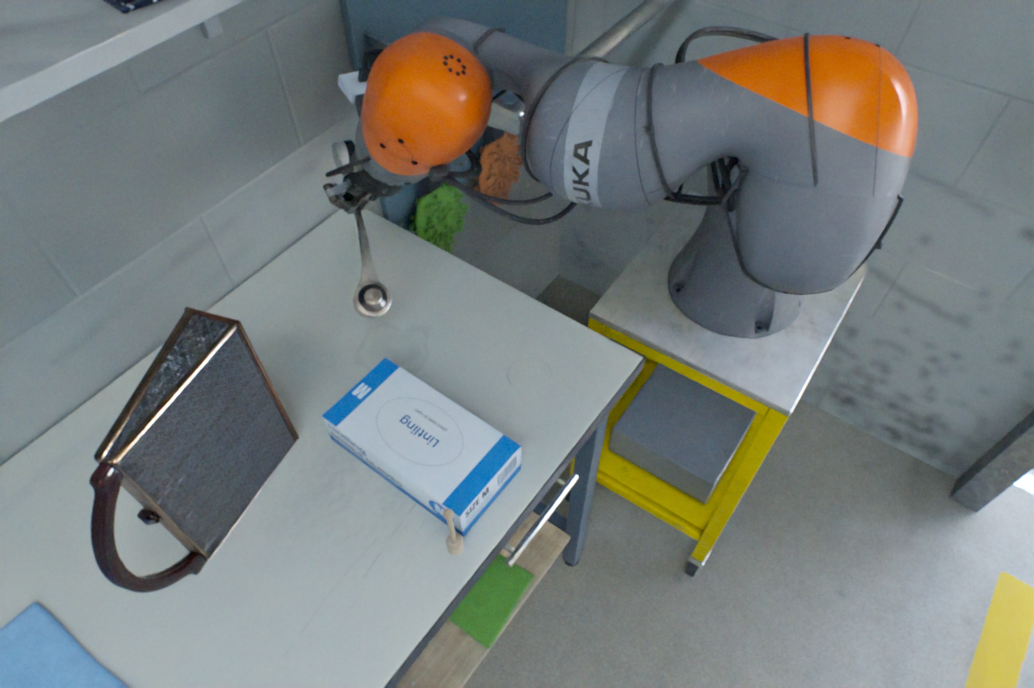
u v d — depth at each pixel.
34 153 0.814
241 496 0.901
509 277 2.043
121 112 0.873
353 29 1.091
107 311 0.992
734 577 1.724
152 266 1.018
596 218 2.058
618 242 2.069
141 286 1.019
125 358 1.056
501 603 1.498
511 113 1.032
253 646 0.817
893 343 1.716
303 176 1.180
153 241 1.000
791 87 0.564
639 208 0.685
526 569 1.554
